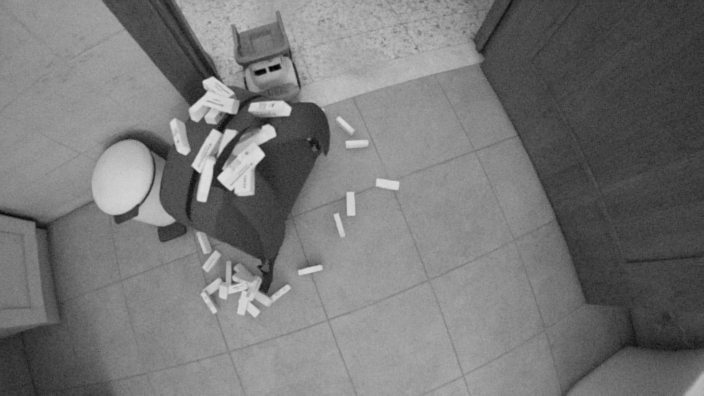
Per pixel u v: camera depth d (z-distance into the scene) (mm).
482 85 925
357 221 830
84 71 419
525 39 683
